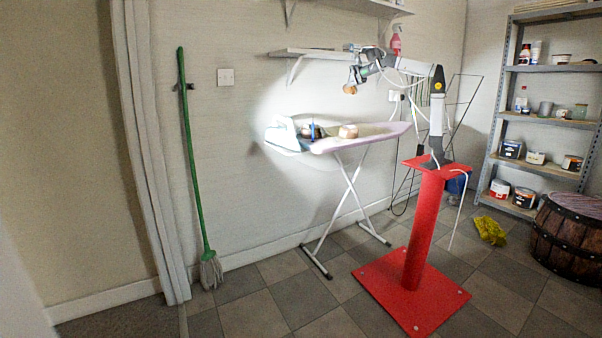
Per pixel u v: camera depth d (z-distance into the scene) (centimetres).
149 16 90.8
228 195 126.3
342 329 97.6
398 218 185.5
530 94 173.8
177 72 101.5
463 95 225.6
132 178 100.6
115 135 93.8
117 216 100.0
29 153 79.1
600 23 132.3
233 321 102.1
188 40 100.7
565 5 129.1
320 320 102.6
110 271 102.5
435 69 91.0
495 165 203.9
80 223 92.6
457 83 225.7
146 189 92.8
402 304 107.1
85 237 94.5
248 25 112.4
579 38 142.6
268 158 133.6
